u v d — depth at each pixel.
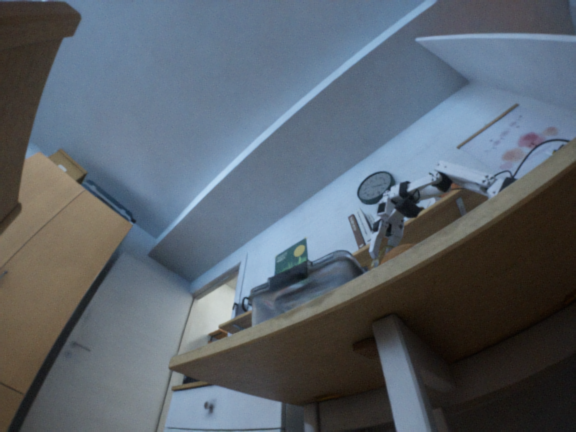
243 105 1.756
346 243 1.310
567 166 0.130
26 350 0.825
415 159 1.315
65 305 1.114
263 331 0.275
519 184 0.158
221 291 2.947
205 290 2.335
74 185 1.552
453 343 0.308
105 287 1.703
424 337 0.283
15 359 0.761
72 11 0.150
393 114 1.522
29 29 0.114
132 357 1.552
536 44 0.505
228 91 1.691
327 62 1.560
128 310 1.754
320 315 0.236
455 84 1.361
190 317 2.232
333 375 0.365
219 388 0.753
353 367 0.341
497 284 0.215
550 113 0.767
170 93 1.683
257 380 0.383
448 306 0.235
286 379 0.376
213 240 2.239
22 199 1.171
